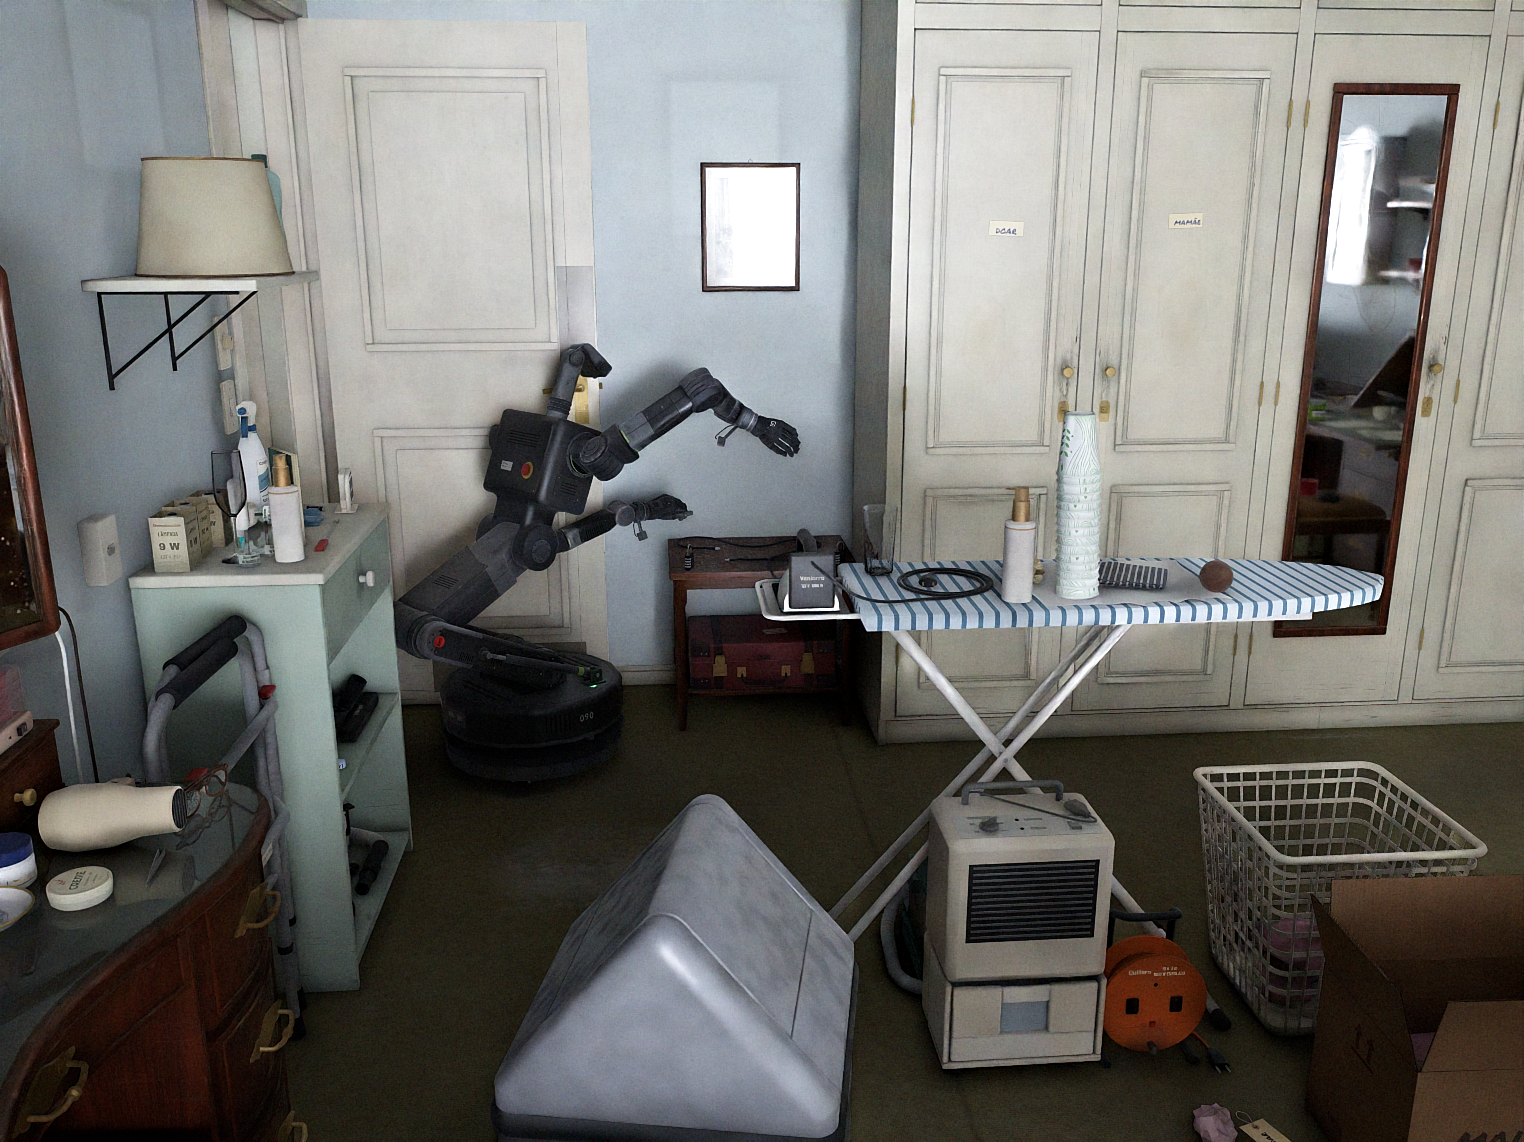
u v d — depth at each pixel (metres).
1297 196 3.519
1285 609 2.314
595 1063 1.319
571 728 3.534
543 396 3.950
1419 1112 1.943
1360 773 3.671
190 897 1.524
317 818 2.530
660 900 1.342
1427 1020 2.251
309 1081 2.359
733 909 1.417
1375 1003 2.014
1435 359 3.672
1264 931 2.609
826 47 3.892
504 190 3.774
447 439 3.960
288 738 2.481
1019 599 2.292
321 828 2.536
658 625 4.336
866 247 3.872
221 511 2.571
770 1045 1.300
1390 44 3.427
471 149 3.736
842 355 4.145
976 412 3.596
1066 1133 2.223
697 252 4.021
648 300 4.047
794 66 3.899
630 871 1.583
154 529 2.381
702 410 3.449
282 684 2.451
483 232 3.800
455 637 3.339
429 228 3.784
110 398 2.343
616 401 4.123
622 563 4.268
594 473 3.461
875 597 2.331
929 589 2.381
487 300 3.853
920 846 3.244
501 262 3.827
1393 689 3.942
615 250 3.998
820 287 4.082
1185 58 3.392
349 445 3.940
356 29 3.632
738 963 1.347
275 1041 1.815
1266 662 3.881
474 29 3.658
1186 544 3.754
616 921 1.429
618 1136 1.332
